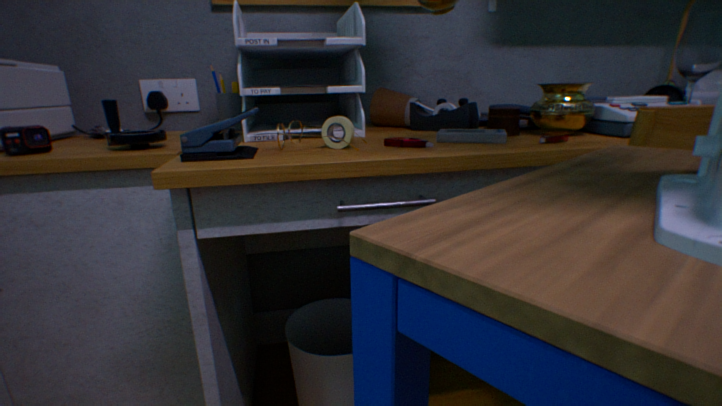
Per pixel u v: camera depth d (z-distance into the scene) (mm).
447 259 186
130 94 1060
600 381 138
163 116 1090
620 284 159
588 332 135
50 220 698
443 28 1150
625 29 1247
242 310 1036
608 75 1284
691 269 170
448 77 1195
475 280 167
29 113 819
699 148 257
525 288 158
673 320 134
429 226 231
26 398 792
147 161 678
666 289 154
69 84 1028
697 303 144
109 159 667
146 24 1018
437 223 236
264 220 592
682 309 140
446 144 695
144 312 780
